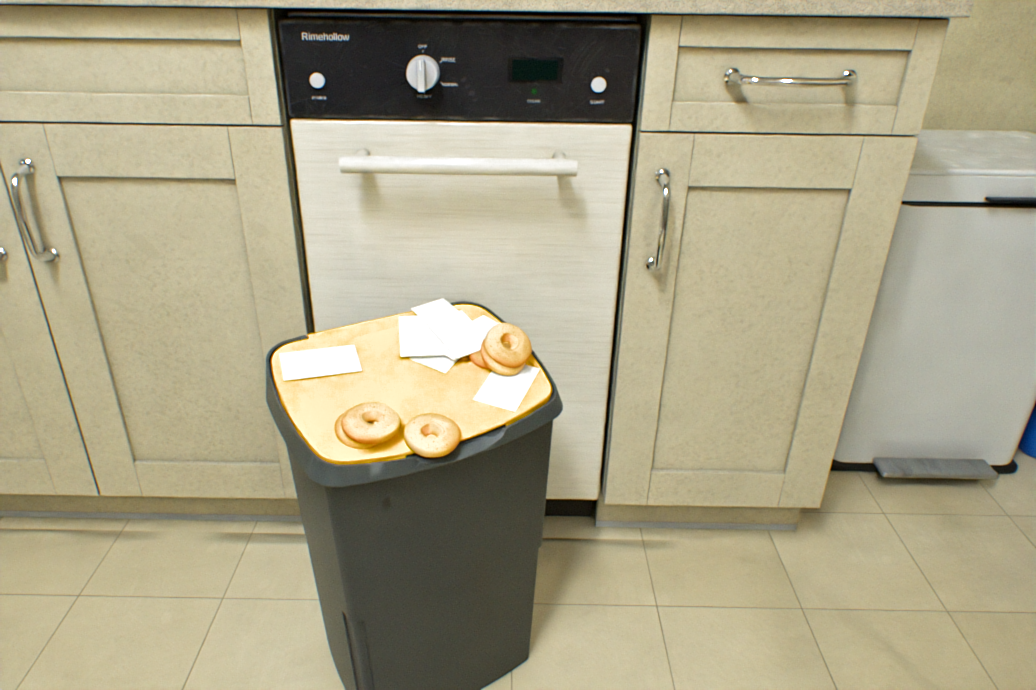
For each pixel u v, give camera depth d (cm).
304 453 79.3
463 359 93.6
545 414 87.9
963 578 125.9
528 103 95.3
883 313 134.5
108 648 111.3
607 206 101.9
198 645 112.0
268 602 119.4
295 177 103.2
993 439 146.9
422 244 104.8
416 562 87.7
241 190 100.9
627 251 105.5
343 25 91.3
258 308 109.1
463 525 88.5
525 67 93.2
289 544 130.9
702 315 109.7
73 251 105.3
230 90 95.7
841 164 98.4
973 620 118.1
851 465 149.9
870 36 91.1
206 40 92.9
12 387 116.8
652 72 93.3
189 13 90.8
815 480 122.5
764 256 105.4
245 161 99.1
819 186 99.8
